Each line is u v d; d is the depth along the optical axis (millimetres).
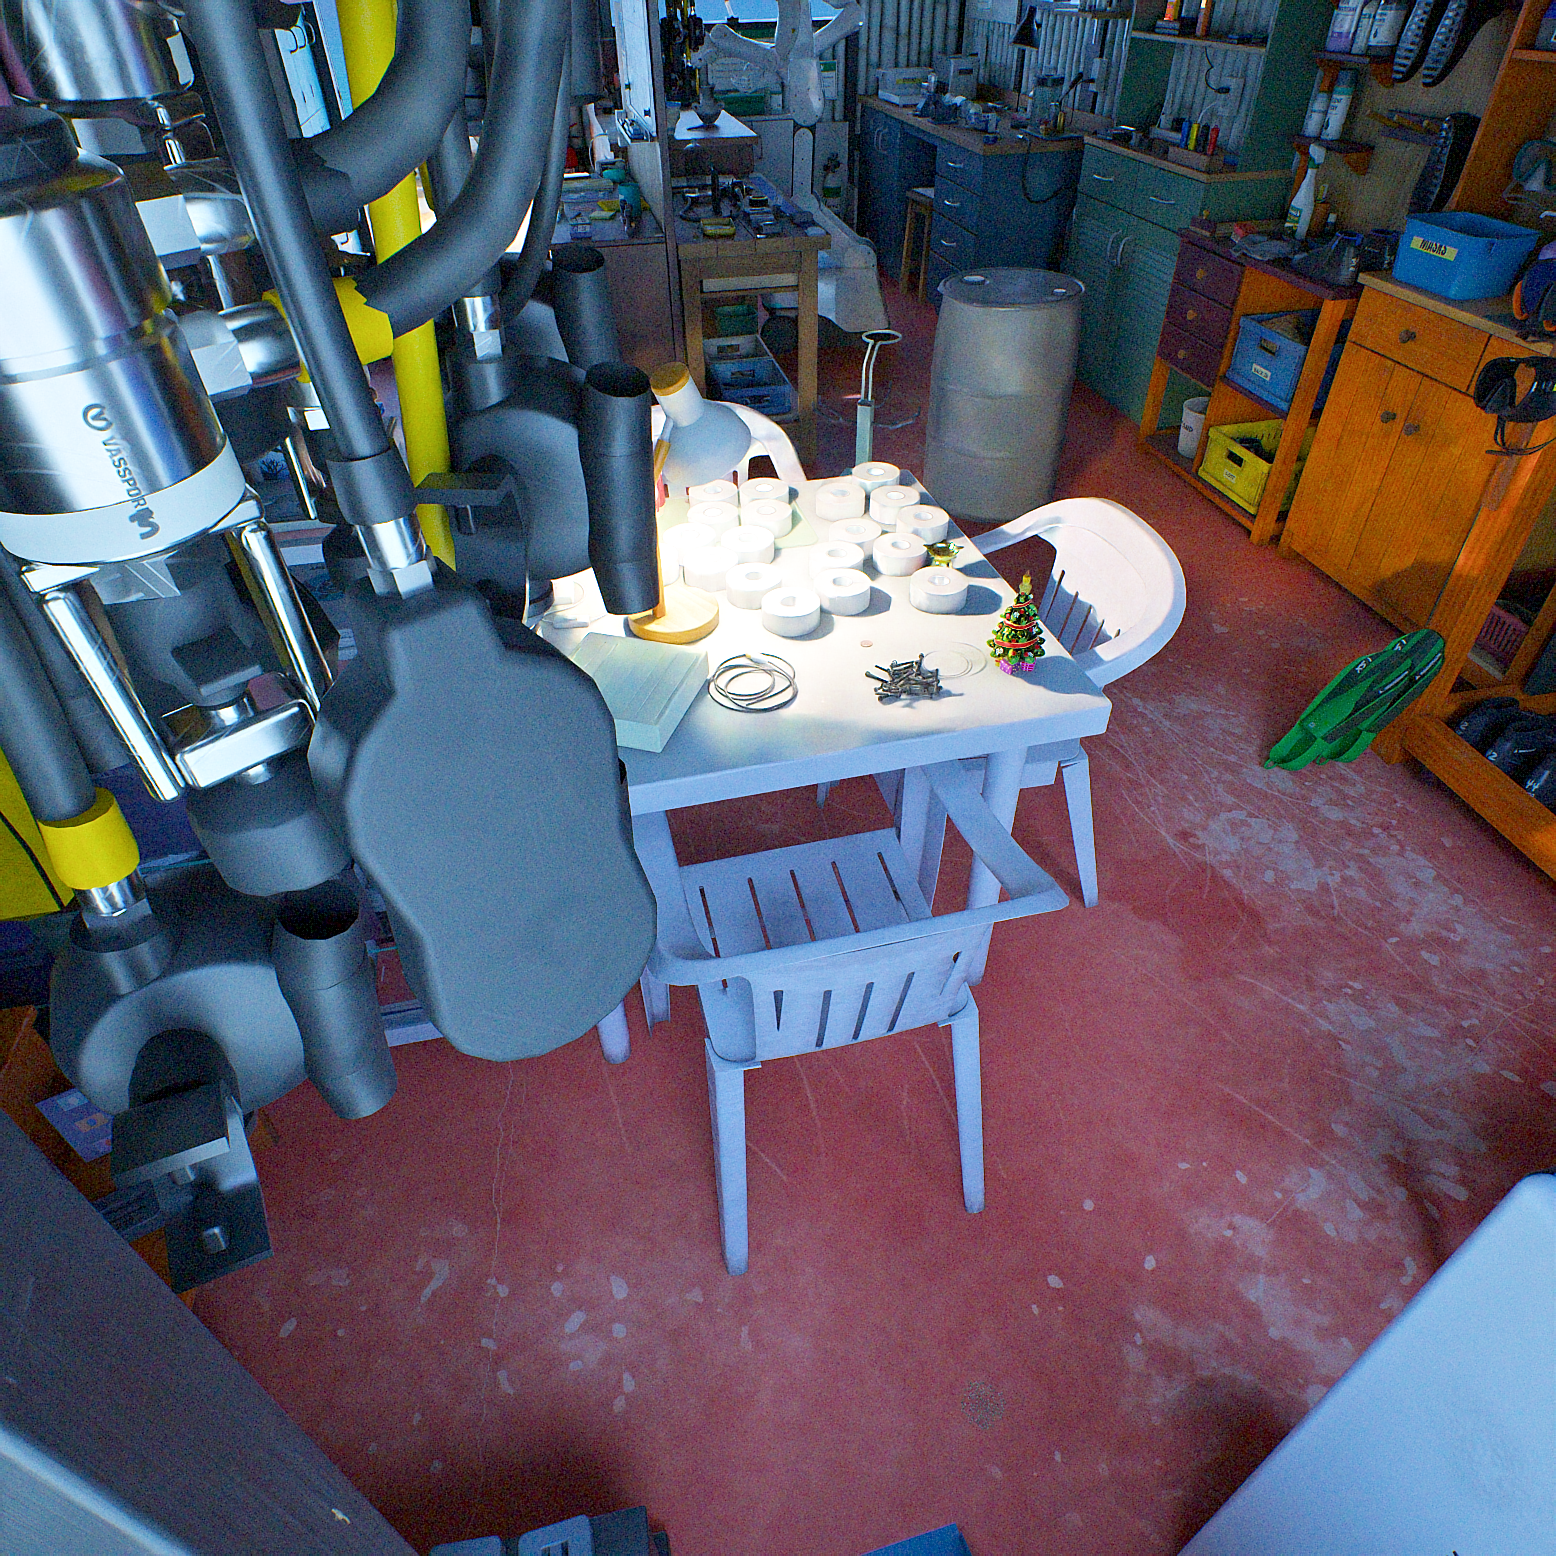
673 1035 1893
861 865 1637
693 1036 1890
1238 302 3274
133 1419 179
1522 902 2115
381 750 200
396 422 1534
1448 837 2270
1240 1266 1547
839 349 5060
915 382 4664
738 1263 1538
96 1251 175
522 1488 1340
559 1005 269
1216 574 3219
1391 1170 1663
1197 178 3507
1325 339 2936
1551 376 1827
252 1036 269
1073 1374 1435
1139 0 3900
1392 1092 1774
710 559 1776
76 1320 167
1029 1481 1336
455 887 228
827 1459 1360
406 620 192
